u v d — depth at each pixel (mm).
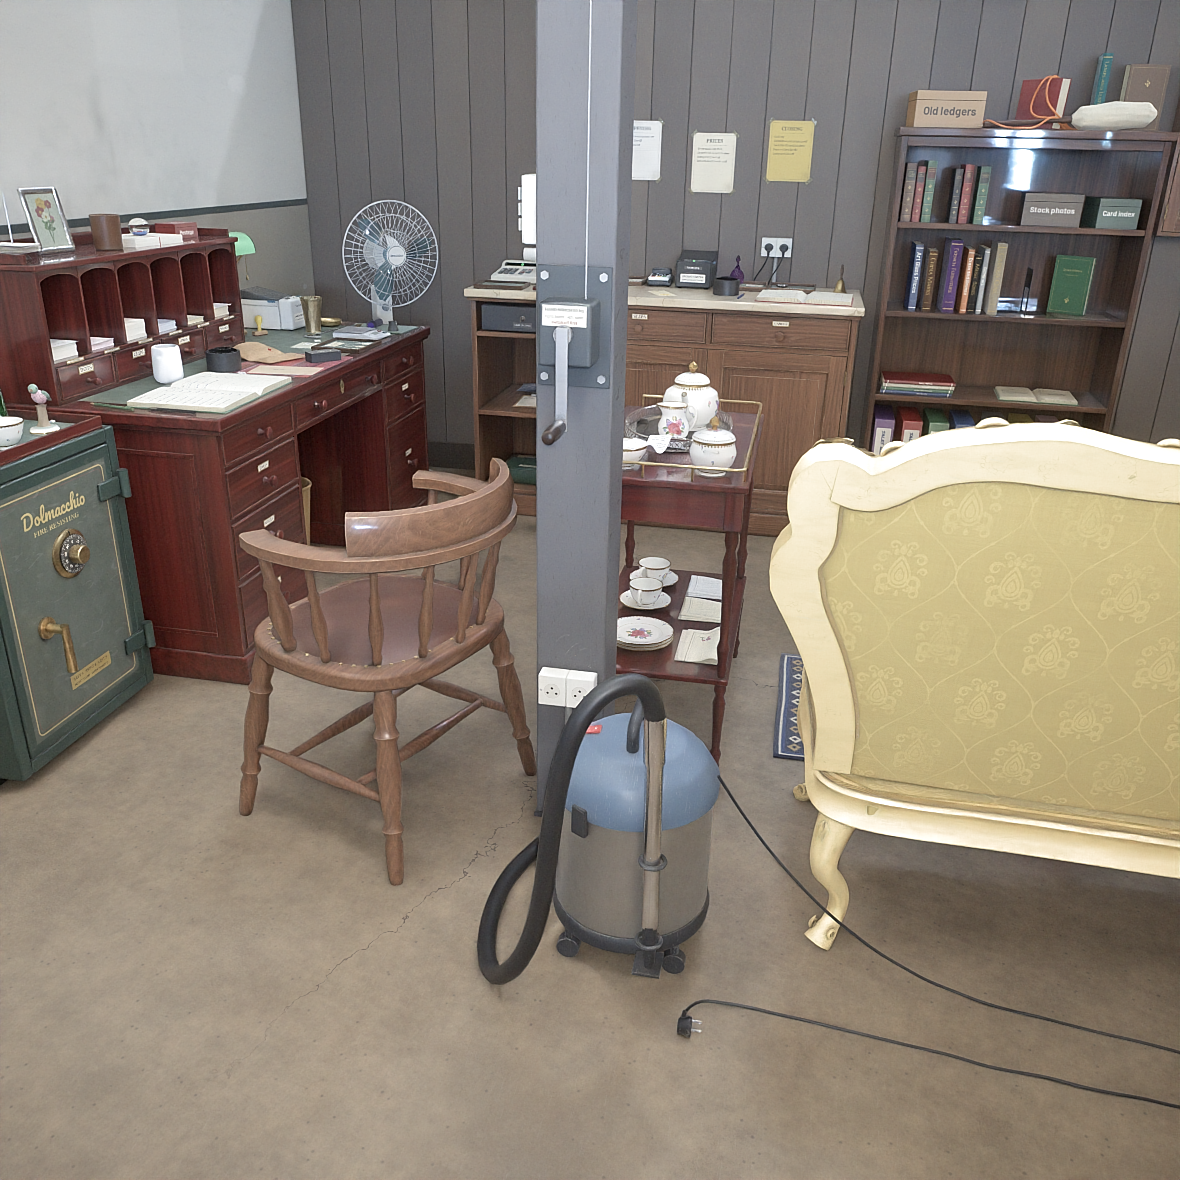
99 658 2609
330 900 2103
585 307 1835
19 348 2656
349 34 4270
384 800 2098
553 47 1763
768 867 2230
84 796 2415
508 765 2575
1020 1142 1621
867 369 4377
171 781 2479
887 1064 1755
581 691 2189
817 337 3823
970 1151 1605
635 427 2700
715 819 2386
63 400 2709
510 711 2443
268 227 4267
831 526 1554
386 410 3723
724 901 2126
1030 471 1421
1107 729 1664
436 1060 1742
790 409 3947
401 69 4282
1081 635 1567
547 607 2174
